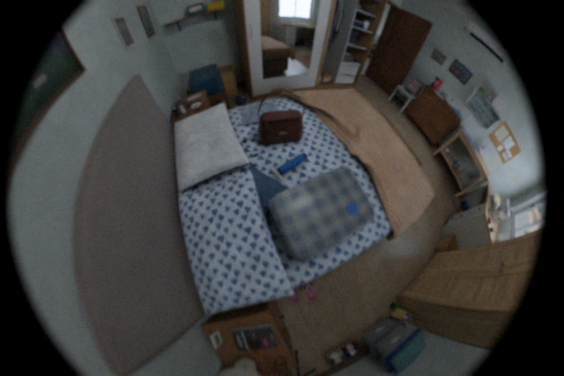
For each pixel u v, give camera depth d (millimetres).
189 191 750
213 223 632
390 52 1655
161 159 709
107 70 266
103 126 280
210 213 648
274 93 1982
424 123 1707
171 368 192
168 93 1128
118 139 363
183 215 652
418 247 1171
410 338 442
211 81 1215
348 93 1244
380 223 750
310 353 815
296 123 810
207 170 762
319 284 1102
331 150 938
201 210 650
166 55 1051
